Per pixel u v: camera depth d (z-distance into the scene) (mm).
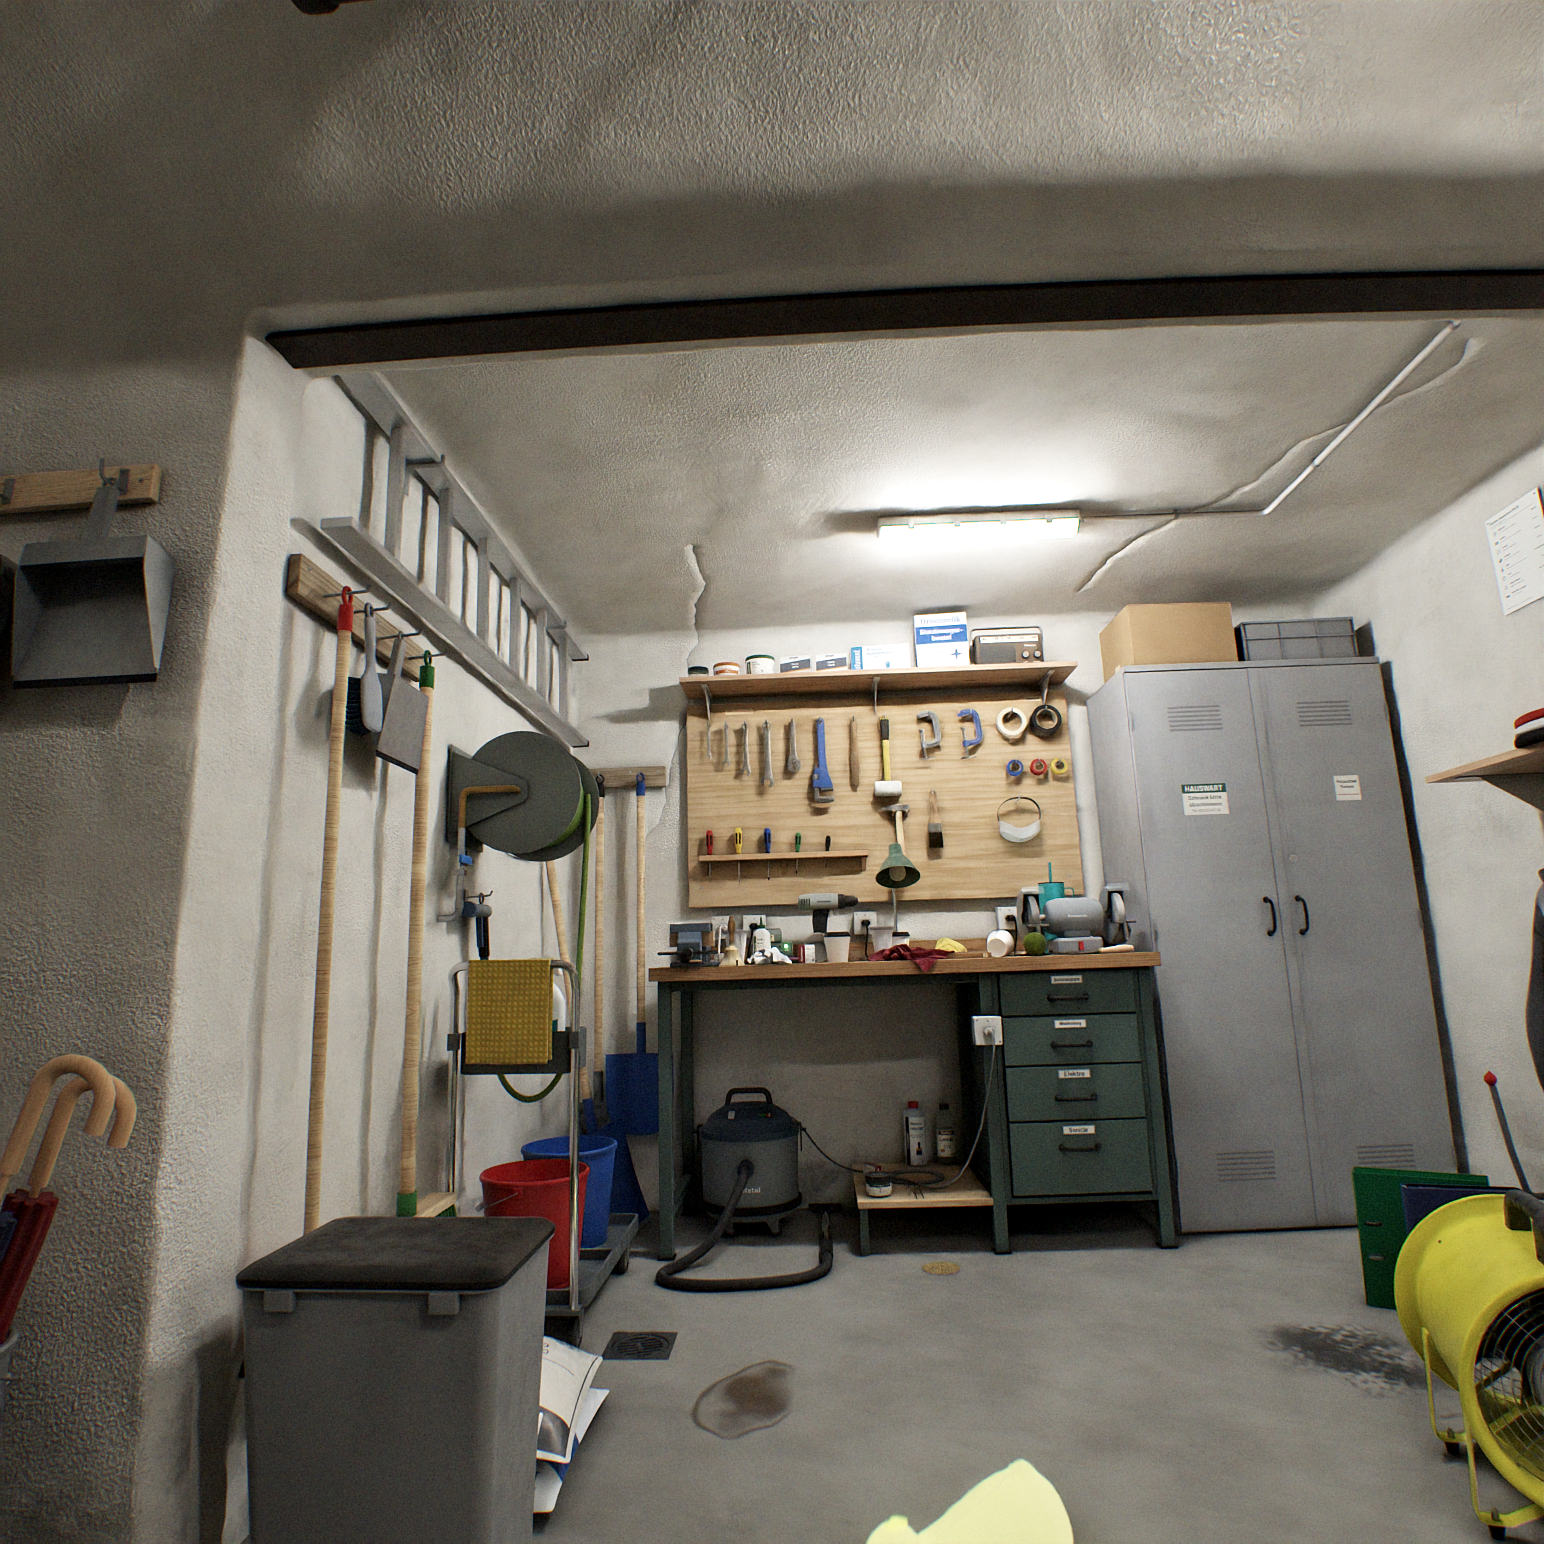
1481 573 2661
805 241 1426
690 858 3518
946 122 1337
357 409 1962
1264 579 3343
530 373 2060
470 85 1294
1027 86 1300
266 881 1575
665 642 3745
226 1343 1303
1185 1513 1391
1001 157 1370
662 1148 2804
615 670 3733
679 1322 2253
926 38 1254
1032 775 3519
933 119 1334
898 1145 3311
